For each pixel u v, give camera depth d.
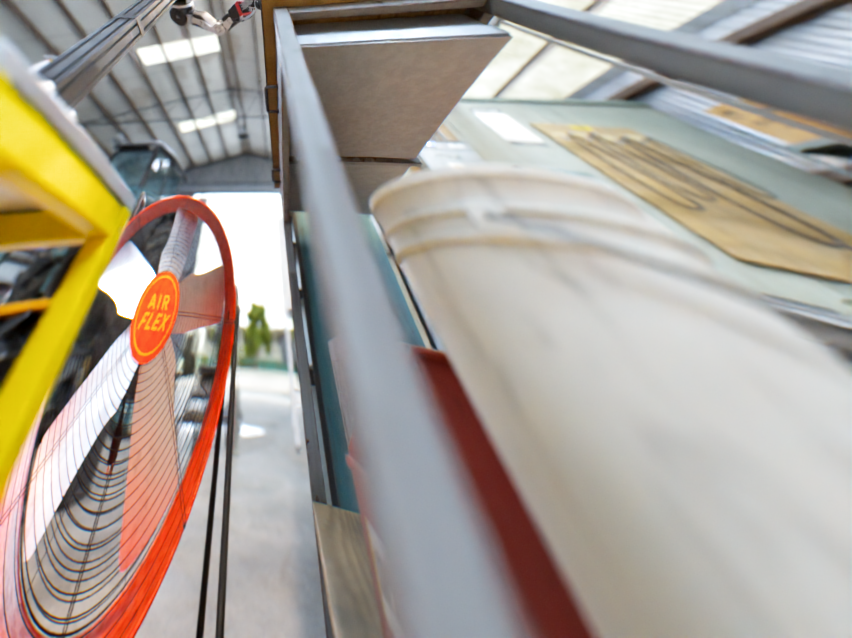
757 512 0.157
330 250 0.149
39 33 6.258
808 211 2.292
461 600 0.095
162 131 9.889
